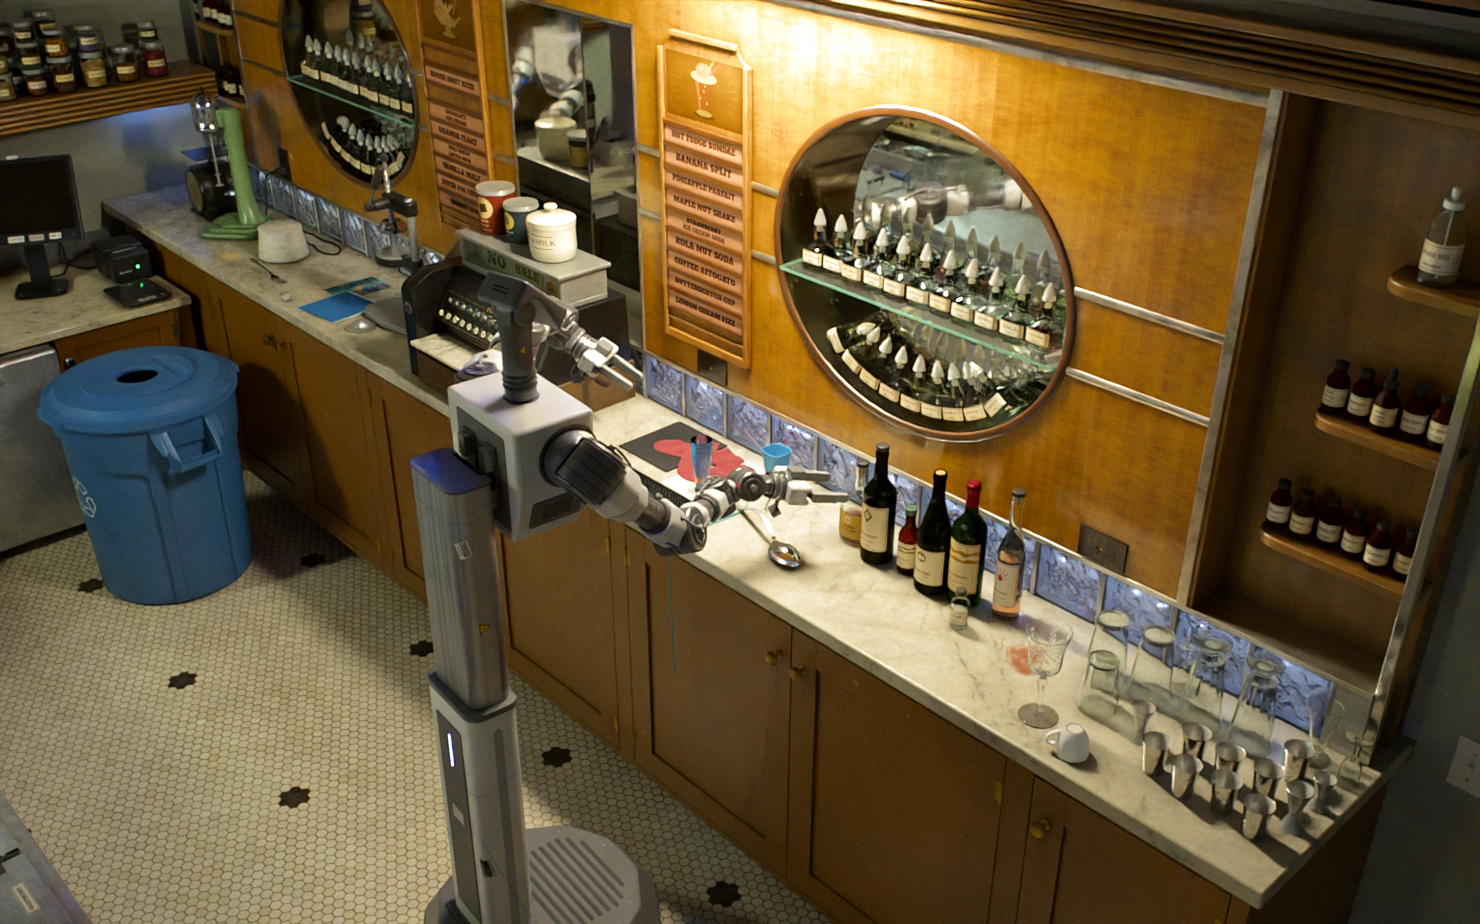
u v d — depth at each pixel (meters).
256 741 4.119
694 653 3.470
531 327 2.616
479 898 3.062
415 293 3.943
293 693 4.315
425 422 4.117
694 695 3.535
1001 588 2.983
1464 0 1.878
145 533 4.564
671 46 3.367
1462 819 2.671
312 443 4.811
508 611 4.140
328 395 4.579
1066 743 2.615
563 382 3.766
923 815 3.008
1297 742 2.585
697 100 3.362
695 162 3.435
